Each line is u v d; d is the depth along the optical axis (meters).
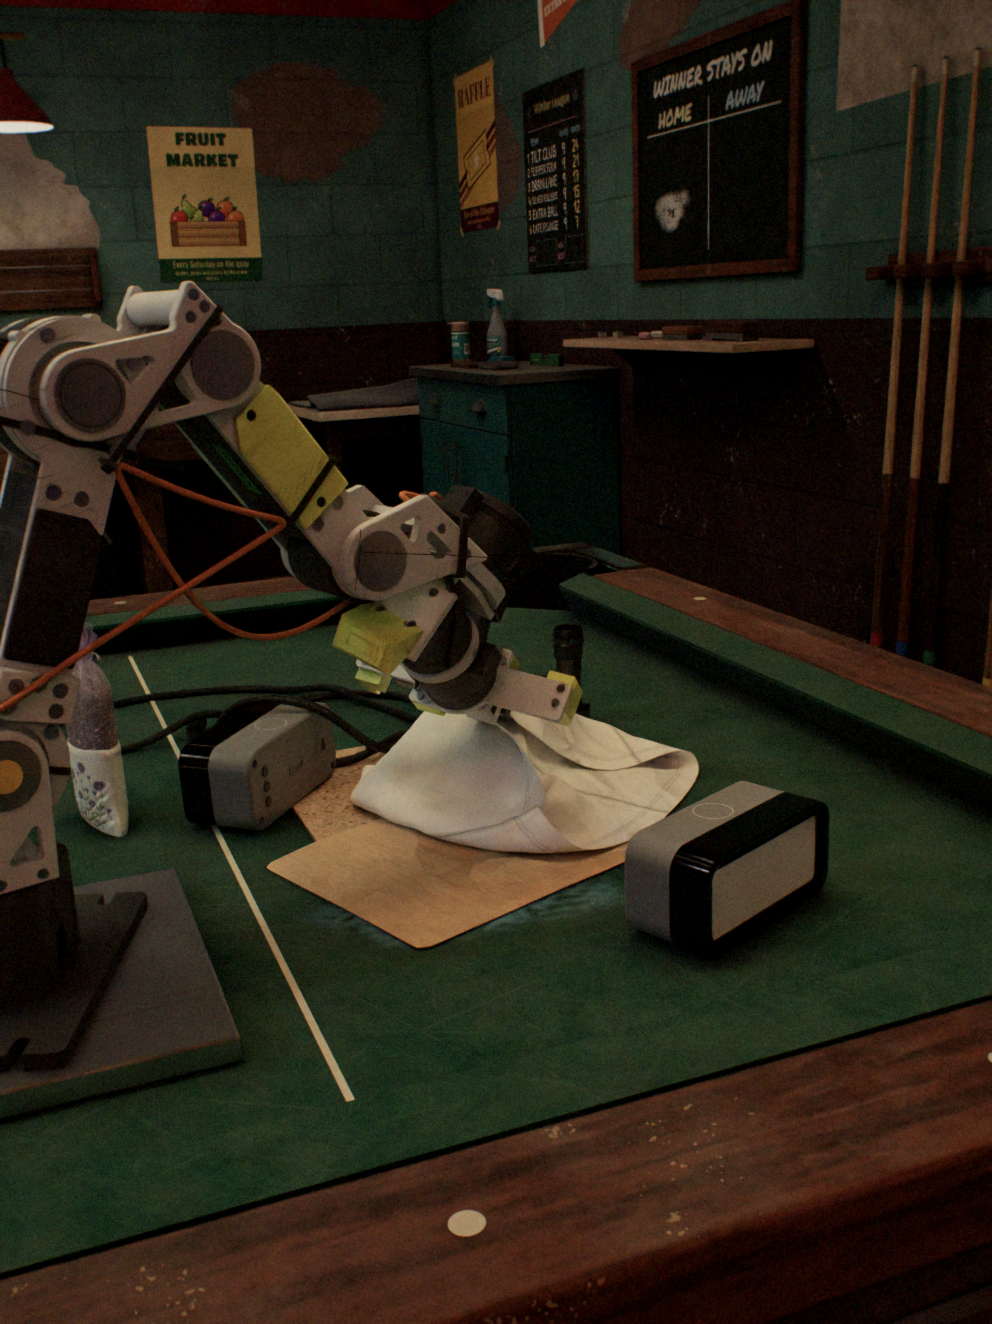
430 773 0.965
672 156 3.752
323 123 5.387
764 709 1.181
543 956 0.756
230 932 0.802
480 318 5.351
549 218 4.587
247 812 0.937
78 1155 0.595
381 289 5.636
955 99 2.700
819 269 3.204
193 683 1.346
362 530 0.765
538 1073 0.574
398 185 5.559
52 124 4.691
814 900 0.810
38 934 0.681
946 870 0.843
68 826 0.982
